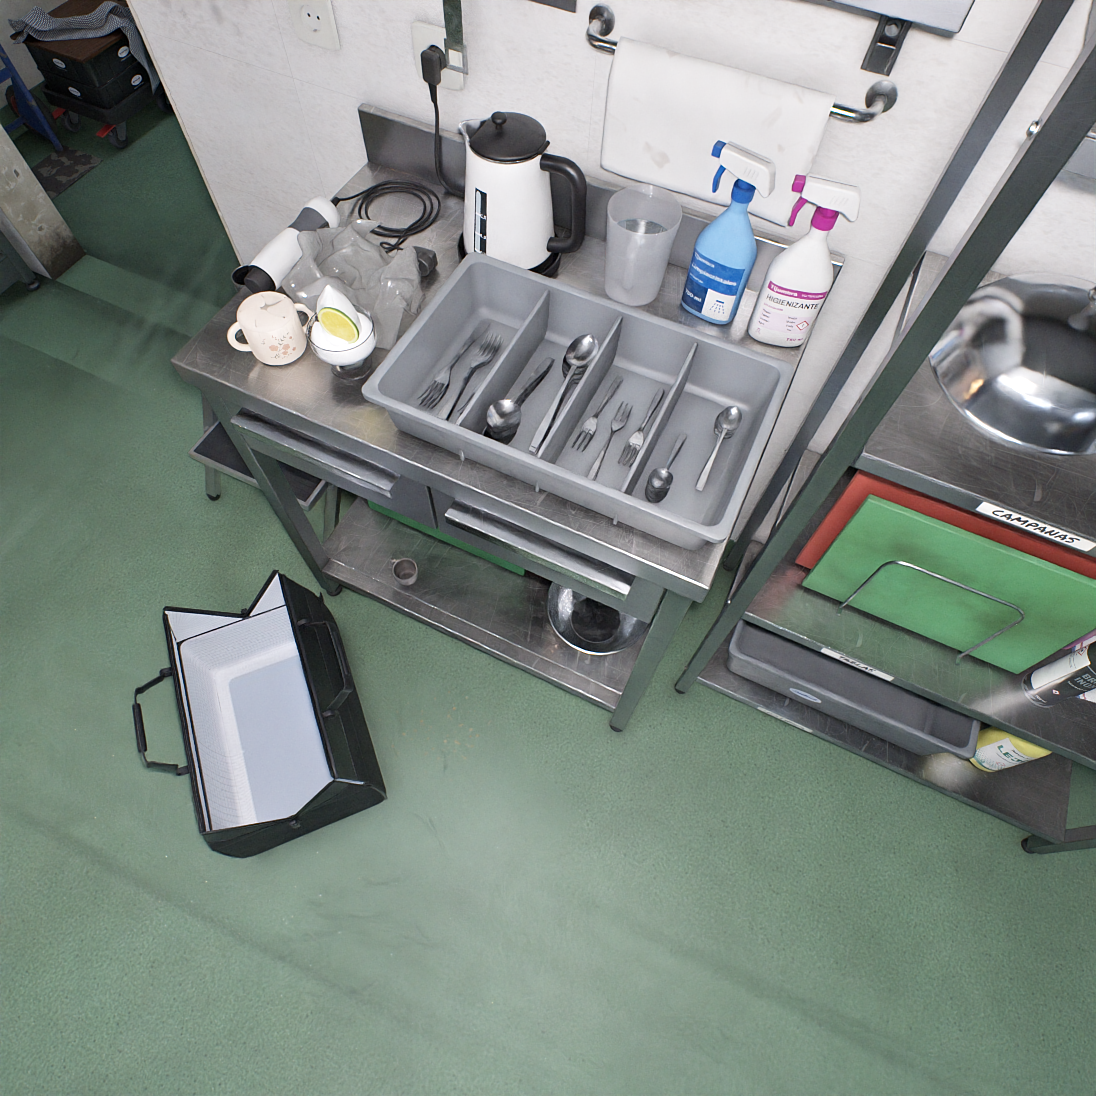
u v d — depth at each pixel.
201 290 2.417
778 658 1.674
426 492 1.100
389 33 1.143
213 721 1.658
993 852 1.623
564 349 1.125
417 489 1.105
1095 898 1.583
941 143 0.927
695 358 1.050
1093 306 0.823
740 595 1.256
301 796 1.629
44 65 2.607
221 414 1.207
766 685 1.619
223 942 1.493
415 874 1.567
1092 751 1.192
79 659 1.780
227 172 1.587
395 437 1.035
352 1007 1.445
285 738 1.692
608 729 1.734
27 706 1.720
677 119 0.966
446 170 1.284
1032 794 1.543
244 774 1.648
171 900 1.528
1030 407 0.834
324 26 1.172
